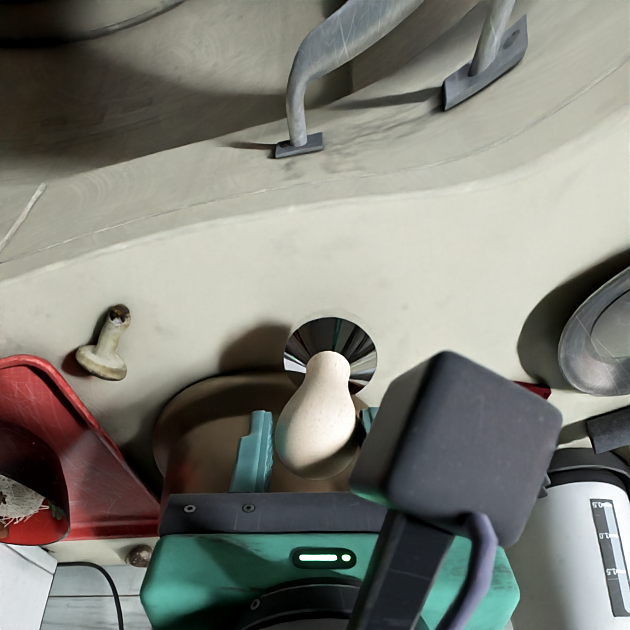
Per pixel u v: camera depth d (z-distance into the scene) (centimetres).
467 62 26.9
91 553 67.7
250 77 50.8
